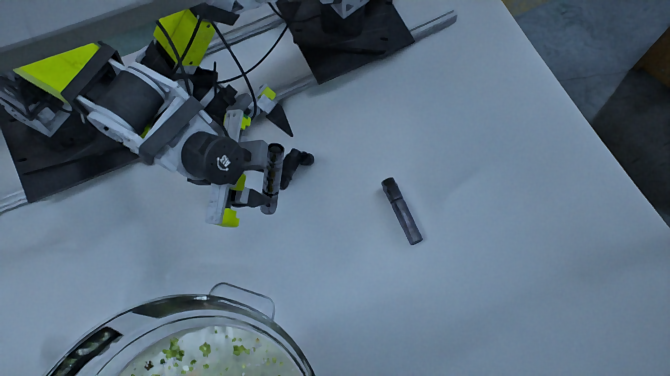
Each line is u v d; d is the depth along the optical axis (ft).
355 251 3.120
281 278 3.075
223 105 3.047
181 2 1.013
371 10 3.523
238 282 3.072
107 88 2.039
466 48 3.555
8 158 3.341
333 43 3.448
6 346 2.987
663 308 2.998
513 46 3.551
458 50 3.551
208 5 2.463
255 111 2.702
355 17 3.297
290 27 3.526
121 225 3.194
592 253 3.098
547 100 3.419
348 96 3.456
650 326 2.968
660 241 3.117
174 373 2.335
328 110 3.425
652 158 6.201
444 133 3.359
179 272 3.097
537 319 2.983
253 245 3.142
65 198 3.254
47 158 3.211
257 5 2.691
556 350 2.930
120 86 2.019
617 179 3.241
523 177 3.255
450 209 3.196
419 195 3.228
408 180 3.260
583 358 2.917
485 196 3.219
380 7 3.529
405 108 3.421
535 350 2.931
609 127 6.335
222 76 3.515
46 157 3.213
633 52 6.644
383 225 3.169
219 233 3.169
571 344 2.940
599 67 6.591
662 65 6.260
